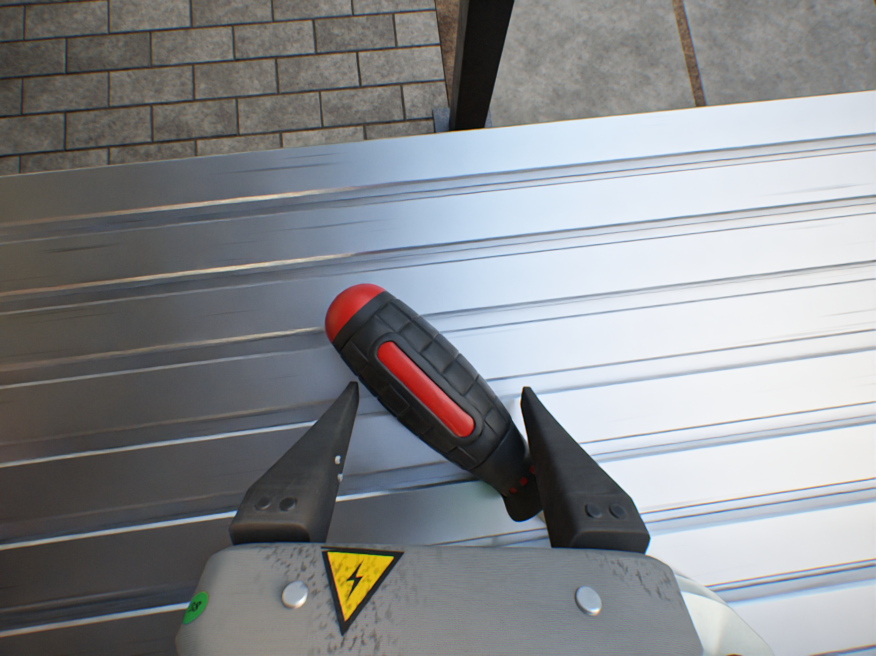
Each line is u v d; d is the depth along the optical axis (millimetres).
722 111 224
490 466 163
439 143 215
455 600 93
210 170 209
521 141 217
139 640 177
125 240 202
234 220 205
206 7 1010
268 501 116
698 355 215
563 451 141
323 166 211
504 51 1016
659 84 1017
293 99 982
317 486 124
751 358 216
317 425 150
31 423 188
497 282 205
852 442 199
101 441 199
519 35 1024
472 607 92
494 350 200
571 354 201
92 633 176
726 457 196
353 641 85
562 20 1035
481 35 656
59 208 203
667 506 192
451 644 85
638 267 209
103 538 182
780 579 200
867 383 204
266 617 89
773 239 214
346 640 85
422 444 192
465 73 735
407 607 91
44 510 183
